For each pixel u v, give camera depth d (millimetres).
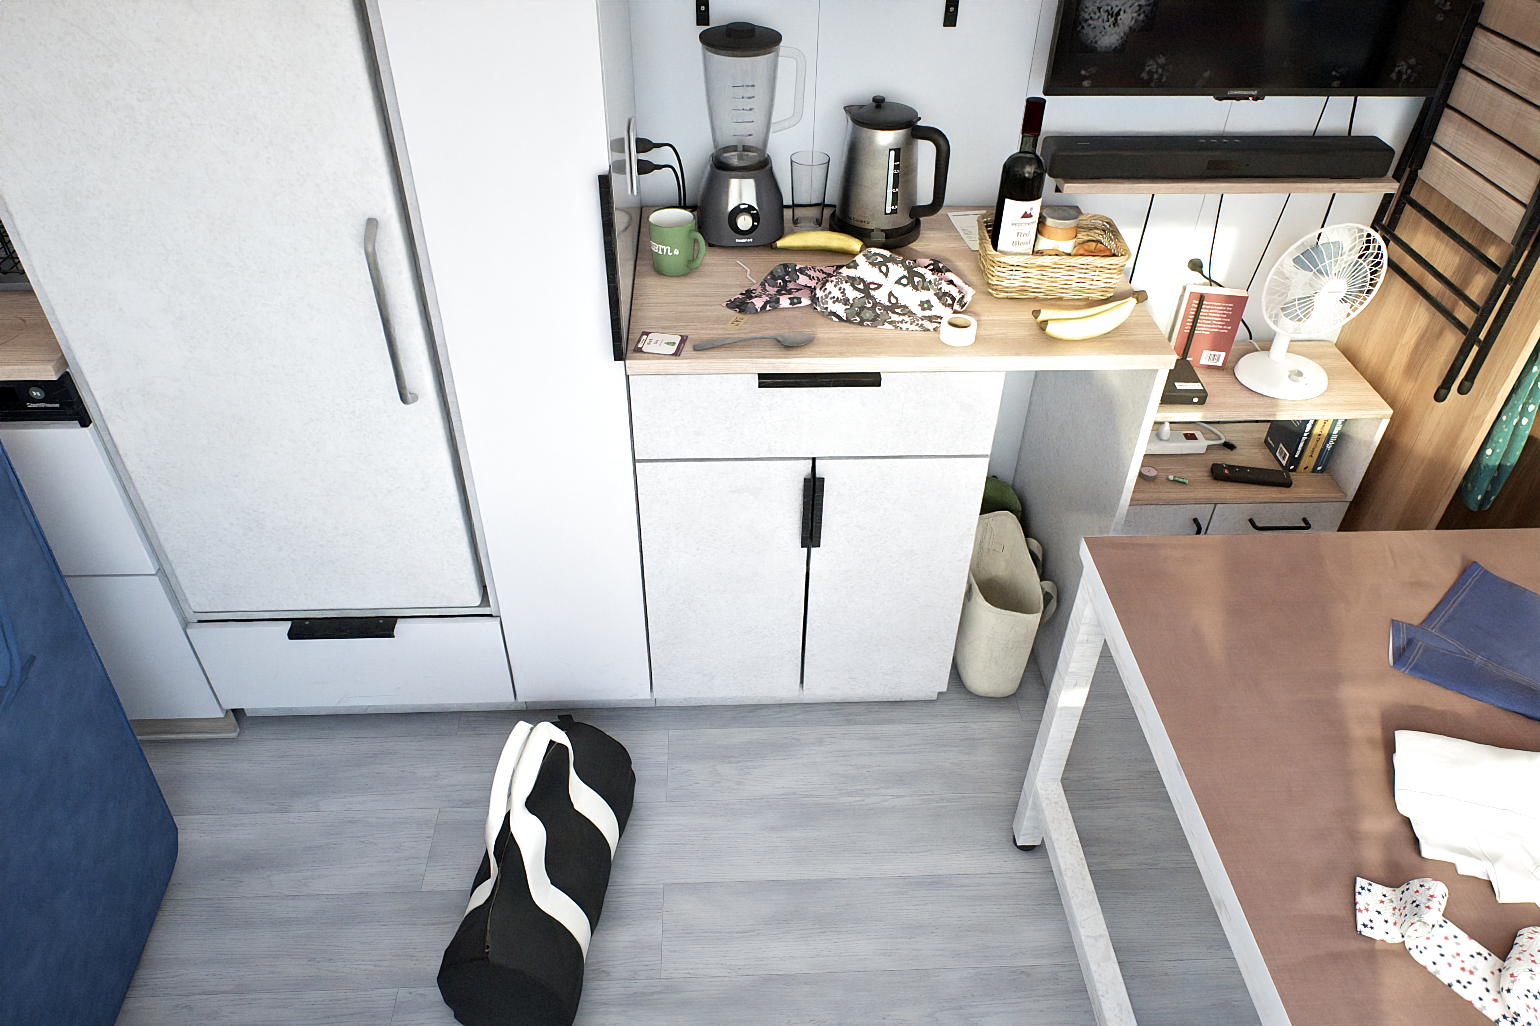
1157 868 2034
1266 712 1355
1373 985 1079
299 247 1537
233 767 2181
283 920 1923
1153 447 2385
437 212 1521
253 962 1862
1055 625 2304
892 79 1996
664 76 1974
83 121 1411
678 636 2092
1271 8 1801
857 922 1938
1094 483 2051
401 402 1711
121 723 1800
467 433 1765
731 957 1883
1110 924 1943
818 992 1836
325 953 1877
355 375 1676
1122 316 1737
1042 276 1810
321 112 1418
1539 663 1423
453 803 2122
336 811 2104
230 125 1423
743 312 1789
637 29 1920
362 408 1715
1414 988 1077
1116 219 2196
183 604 2007
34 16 1328
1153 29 1814
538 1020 1716
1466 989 1069
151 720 2201
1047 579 2355
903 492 1886
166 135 1428
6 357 1652
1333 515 2329
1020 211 1816
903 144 1896
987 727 2293
